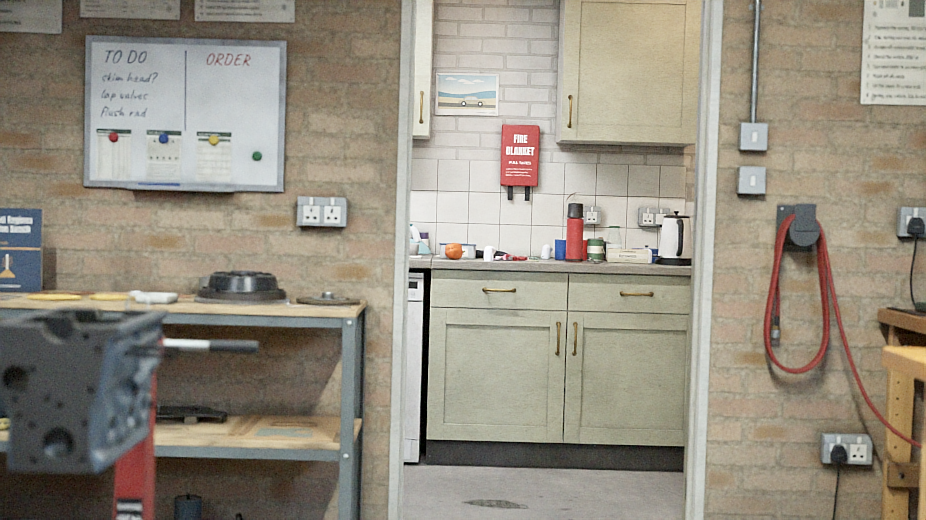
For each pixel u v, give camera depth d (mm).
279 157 3885
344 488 3495
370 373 3931
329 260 3915
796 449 3944
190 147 3883
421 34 5880
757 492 3951
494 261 5645
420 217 6221
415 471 5584
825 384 3934
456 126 6206
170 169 3885
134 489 2436
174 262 3913
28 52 3883
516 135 6161
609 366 5677
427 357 6260
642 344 5672
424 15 5875
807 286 3919
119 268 3914
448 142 6208
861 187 3905
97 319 2223
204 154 3883
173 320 3477
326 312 3472
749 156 3899
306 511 3951
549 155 6212
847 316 3923
